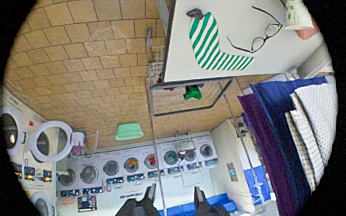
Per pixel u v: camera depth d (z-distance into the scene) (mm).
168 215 4609
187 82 1082
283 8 376
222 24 408
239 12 378
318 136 297
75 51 1388
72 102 2176
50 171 2312
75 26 1160
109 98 2291
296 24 305
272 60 615
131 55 1602
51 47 1271
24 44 1138
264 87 452
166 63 517
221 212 156
